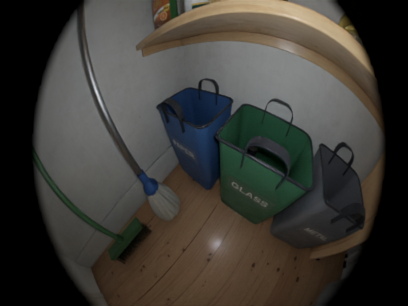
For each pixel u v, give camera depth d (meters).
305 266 0.221
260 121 0.362
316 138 0.254
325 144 0.231
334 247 0.120
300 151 0.289
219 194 0.560
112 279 0.193
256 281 0.263
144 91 0.365
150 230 0.437
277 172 0.189
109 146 0.305
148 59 0.317
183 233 0.439
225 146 0.261
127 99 0.316
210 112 0.504
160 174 0.589
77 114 0.155
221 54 0.340
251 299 0.208
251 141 0.195
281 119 0.302
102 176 0.298
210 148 0.370
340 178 0.185
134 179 0.458
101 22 0.093
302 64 0.185
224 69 0.372
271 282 0.240
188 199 0.551
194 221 0.477
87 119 0.197
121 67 0.244
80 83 0.132
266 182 0.231
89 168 0.237
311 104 0.223
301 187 0.159
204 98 0.481
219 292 0.255
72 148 0.158
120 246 0.276
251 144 0.187
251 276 0.285
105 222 0.317
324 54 0.094
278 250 0.332
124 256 0.292
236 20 0.119
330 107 0.172
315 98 0.203
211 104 0.474
